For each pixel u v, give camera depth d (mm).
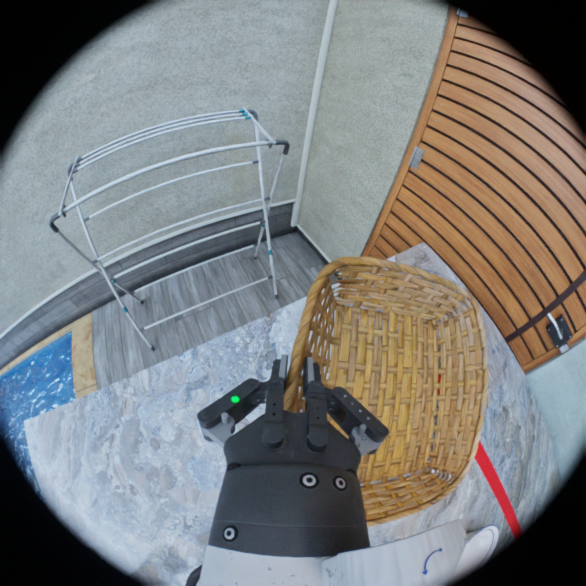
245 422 272
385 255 1113
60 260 697
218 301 1369
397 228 950
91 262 623
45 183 372
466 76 267
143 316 1212
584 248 181
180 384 287
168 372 294
